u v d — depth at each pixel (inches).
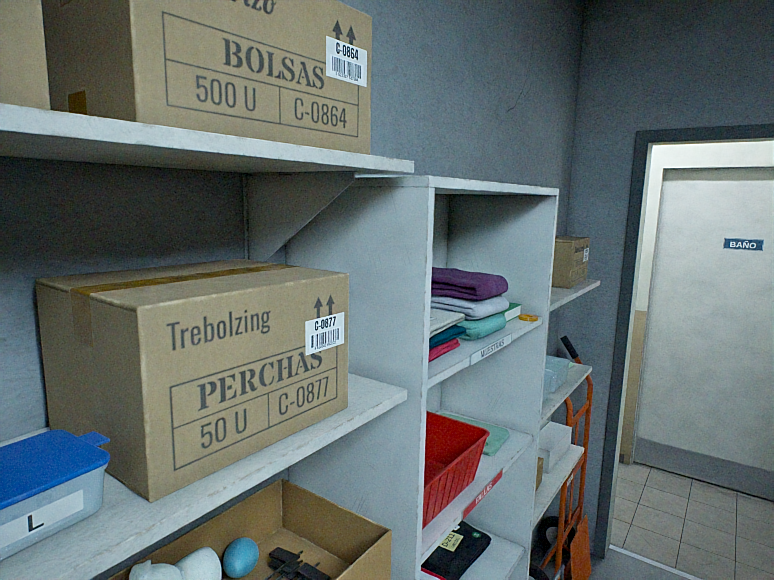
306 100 23.20
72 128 14.58
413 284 31.68
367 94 26.40
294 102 22.67
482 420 58.68
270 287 23.09
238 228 34.37
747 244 120.30
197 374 20.48
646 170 90.33
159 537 18.49
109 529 17.99
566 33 85.35
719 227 123.10
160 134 16.75
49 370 23.89
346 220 34.17
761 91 79.04
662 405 135.54
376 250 33.02
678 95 85.45
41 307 23.51
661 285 132.02
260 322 22.84
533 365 54.22
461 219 56.97
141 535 17.88
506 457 50.35
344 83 24.98
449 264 58.59
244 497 37.66
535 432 55.06
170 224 30.25
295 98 22.68
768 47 77.88
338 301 27.06
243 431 22.76
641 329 133.90
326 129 24.41
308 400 26.03
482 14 59.78
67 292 21.54
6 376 24.21
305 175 30.93
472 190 35.95
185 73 18.53
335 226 34.80
